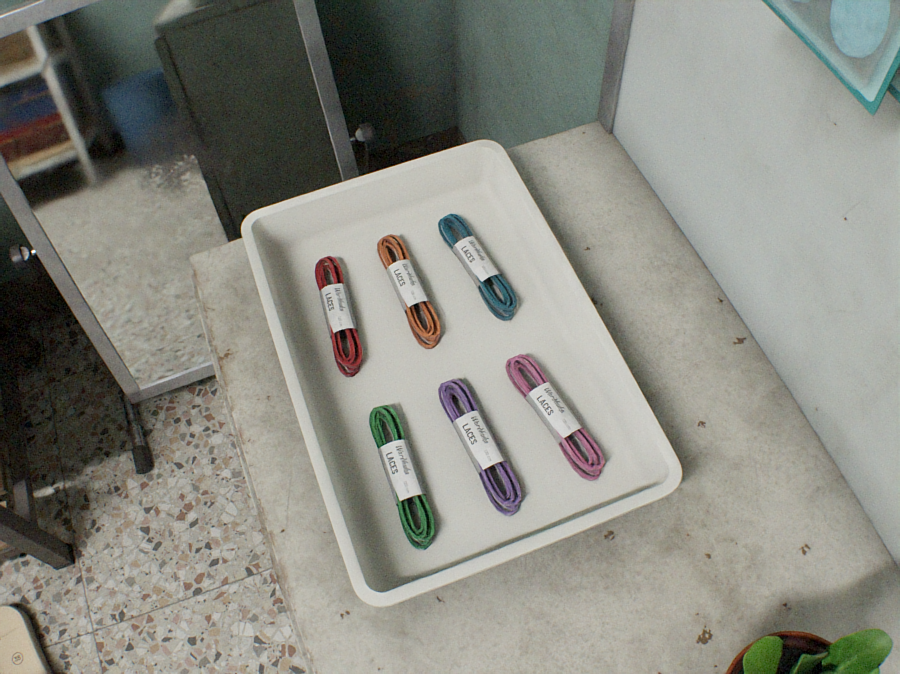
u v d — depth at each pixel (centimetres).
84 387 115.4
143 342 101.6
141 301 97.5
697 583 48.0
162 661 95.0
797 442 52.4
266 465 53.2
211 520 104.5
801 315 49.4
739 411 53.8
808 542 48.9
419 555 49.4
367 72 107.9
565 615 47.5
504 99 97.7
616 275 59.8
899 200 37.1
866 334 43.5
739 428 53.1
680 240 61.2
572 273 54.7
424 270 60.2
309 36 83.0
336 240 62.0
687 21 49.5
